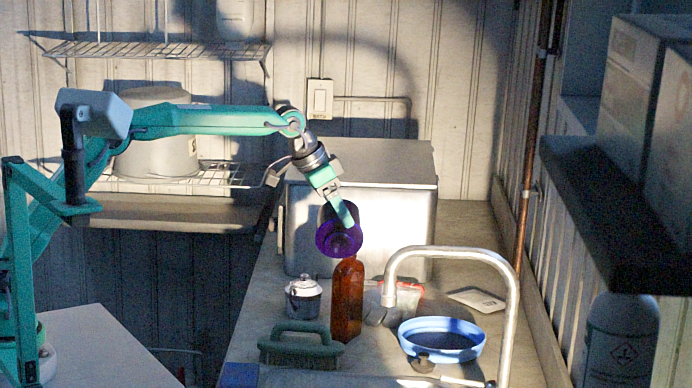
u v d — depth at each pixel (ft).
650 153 2.764
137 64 10.733
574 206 2.838
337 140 9.600
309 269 8.675
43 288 11.879
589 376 3.559
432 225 8.392
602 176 3.013
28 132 11.204
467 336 7.552
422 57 10.244
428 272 8.545
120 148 6.499
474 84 10.248
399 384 6.972
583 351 3.587
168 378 7.028
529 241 8.451
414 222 8.378
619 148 3.087
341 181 8.372
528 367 7.139
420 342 7.489
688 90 2.429
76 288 11.812
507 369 5.924
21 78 10.991
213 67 10.617
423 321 7.676
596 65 7.174
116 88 10.864
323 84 10.354
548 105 7.852
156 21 10.537
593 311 3.504
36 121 11.127
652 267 2.349
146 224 10.322
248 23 9.823
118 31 10.637
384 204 8.363
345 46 10.326
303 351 7.098
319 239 6.960
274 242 9.537
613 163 3.141
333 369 7.139
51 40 10.787
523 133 9.109
